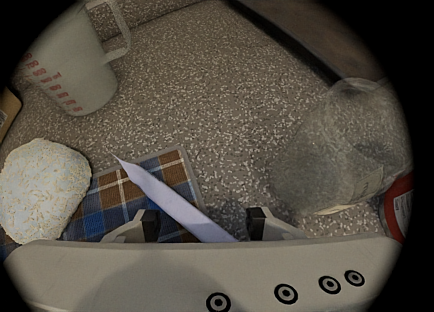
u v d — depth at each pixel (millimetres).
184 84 244
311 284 63
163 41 286
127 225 115
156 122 226
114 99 248
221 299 60
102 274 70
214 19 297
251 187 186
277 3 304
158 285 66
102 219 184
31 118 257
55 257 77
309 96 219
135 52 283
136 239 119
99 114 241
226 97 230
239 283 66
